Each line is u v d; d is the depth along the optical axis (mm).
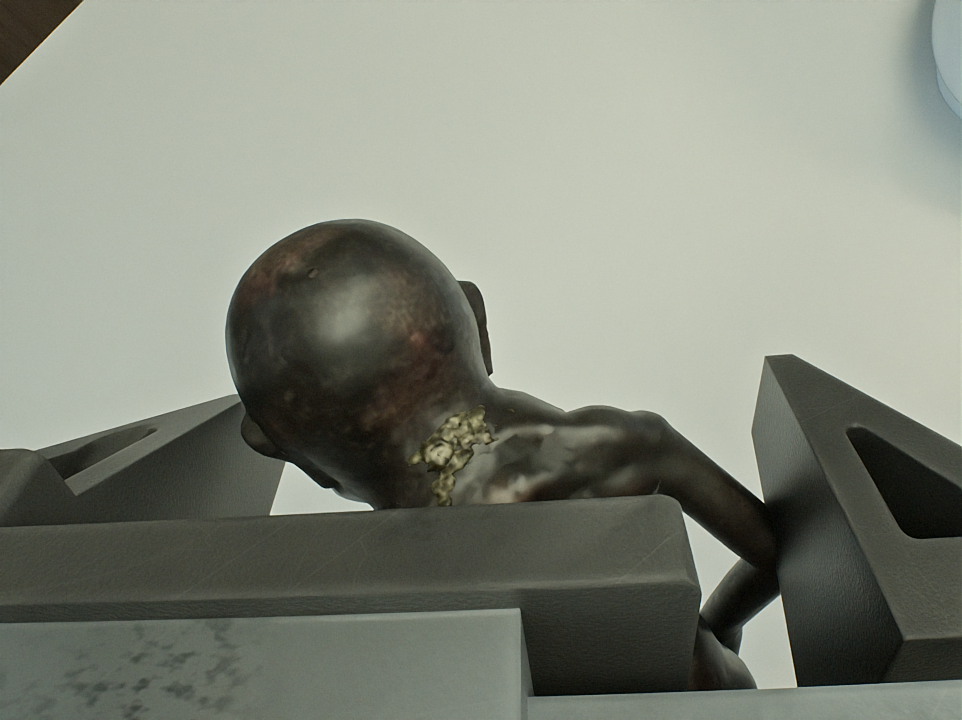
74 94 458
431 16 466
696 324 436
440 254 442
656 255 442
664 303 438
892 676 67
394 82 459
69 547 50
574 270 441
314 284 84
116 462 74
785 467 93
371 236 90
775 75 460
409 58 461
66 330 436
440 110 456
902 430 83
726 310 437
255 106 457
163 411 429
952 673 66
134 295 439
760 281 440
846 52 462
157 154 452
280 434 89
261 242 444
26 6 591
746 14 466
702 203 447
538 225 445
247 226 445
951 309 438
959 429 427
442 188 449
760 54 462
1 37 596
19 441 426
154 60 461
